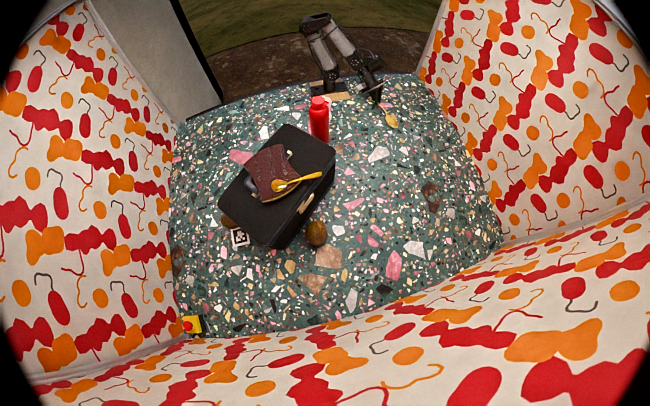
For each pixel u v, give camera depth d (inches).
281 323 23.33
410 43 97.02
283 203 19.05
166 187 28.07
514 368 4.05
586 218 9.75
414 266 25.80
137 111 19.93
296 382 9.77
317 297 24.55
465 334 9.36
